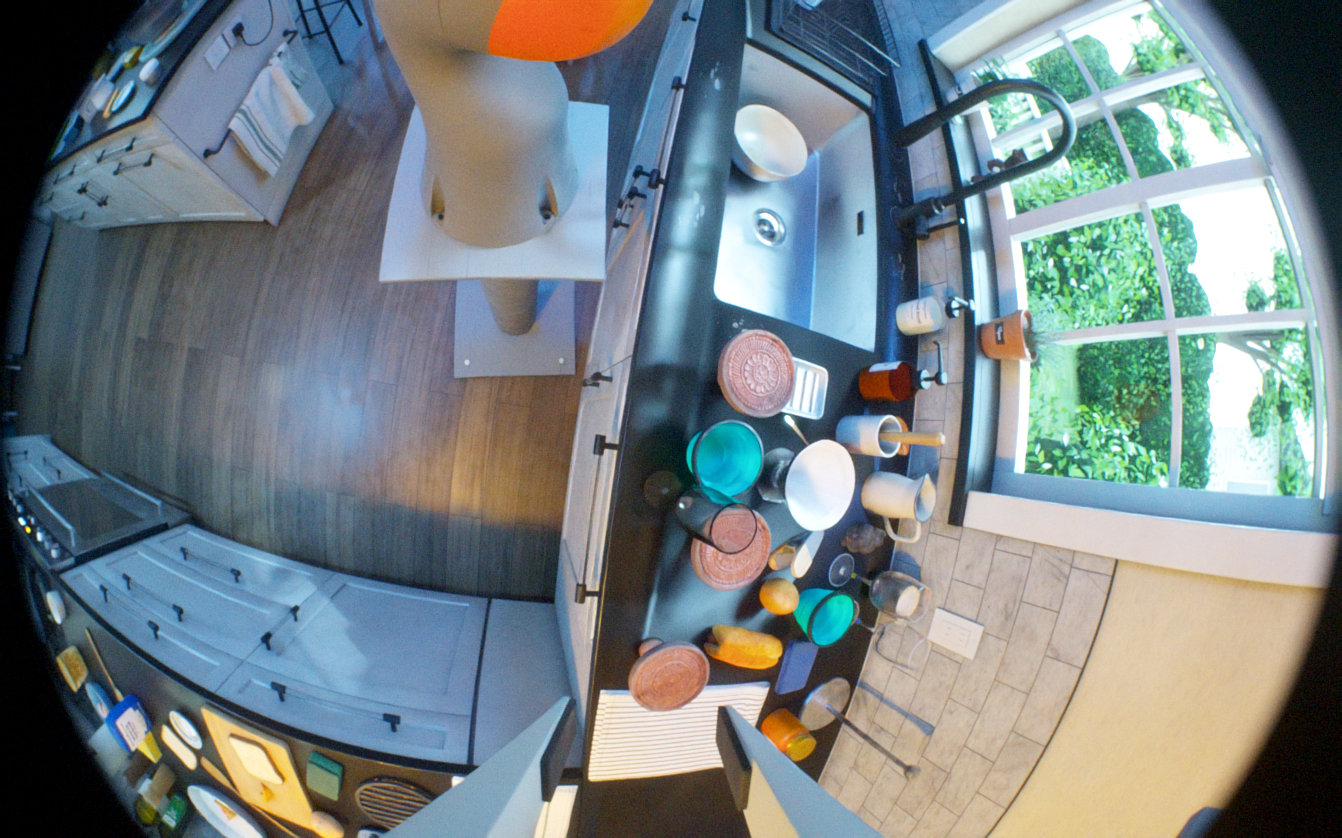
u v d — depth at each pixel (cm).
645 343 56.2
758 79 77.9
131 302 58.7
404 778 40.3
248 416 95.0
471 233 45.7
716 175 60.3
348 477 112.0
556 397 139.9
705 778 60.6
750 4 64.4
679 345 58.0
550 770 5.5
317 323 106.5
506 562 132.9
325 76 93.4
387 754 41.6
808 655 66.6
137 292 60.4
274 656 50.3
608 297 115.3
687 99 58.4
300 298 103.0
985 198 68.8
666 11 153.0
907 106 79.8
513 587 133.6
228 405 90.7
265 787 25.1
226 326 89.0
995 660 47.1
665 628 57.4
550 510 139.1
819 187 99.6
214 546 73.8
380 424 116.9
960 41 59.2
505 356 132.0
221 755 21.9
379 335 116.2
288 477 102.2
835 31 74.1
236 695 32.8
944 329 72.0
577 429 126.5
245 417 94.4
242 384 93.6
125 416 60.3
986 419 64.1
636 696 45.9
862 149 83.0
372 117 107.0
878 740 63.0
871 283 79.3
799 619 63.1
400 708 56.6
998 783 34.7
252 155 60.8
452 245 47.1
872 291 78.9
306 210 100.6
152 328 68.3
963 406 64.1
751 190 92.5
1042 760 30.2
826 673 70.3
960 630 55.4
